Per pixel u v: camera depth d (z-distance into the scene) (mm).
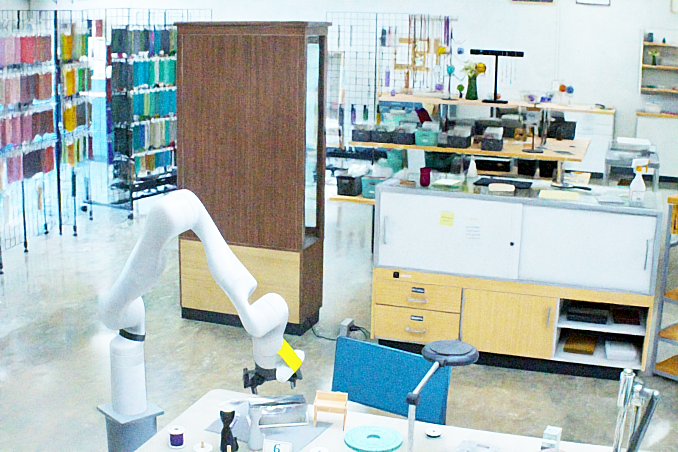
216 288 5237
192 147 5107
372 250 6965
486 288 4555
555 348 4575
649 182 10592
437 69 7100
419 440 2224
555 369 4560
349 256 6900
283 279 5072
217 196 5114
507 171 7948
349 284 6159
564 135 7448
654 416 4004
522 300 4499
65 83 7134
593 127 10574
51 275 6199
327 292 5967
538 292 4462
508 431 3895
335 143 12079
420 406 2593
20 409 3985
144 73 8329
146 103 8405
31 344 4834
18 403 4049
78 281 6075
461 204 4518
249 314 1910
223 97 4976
